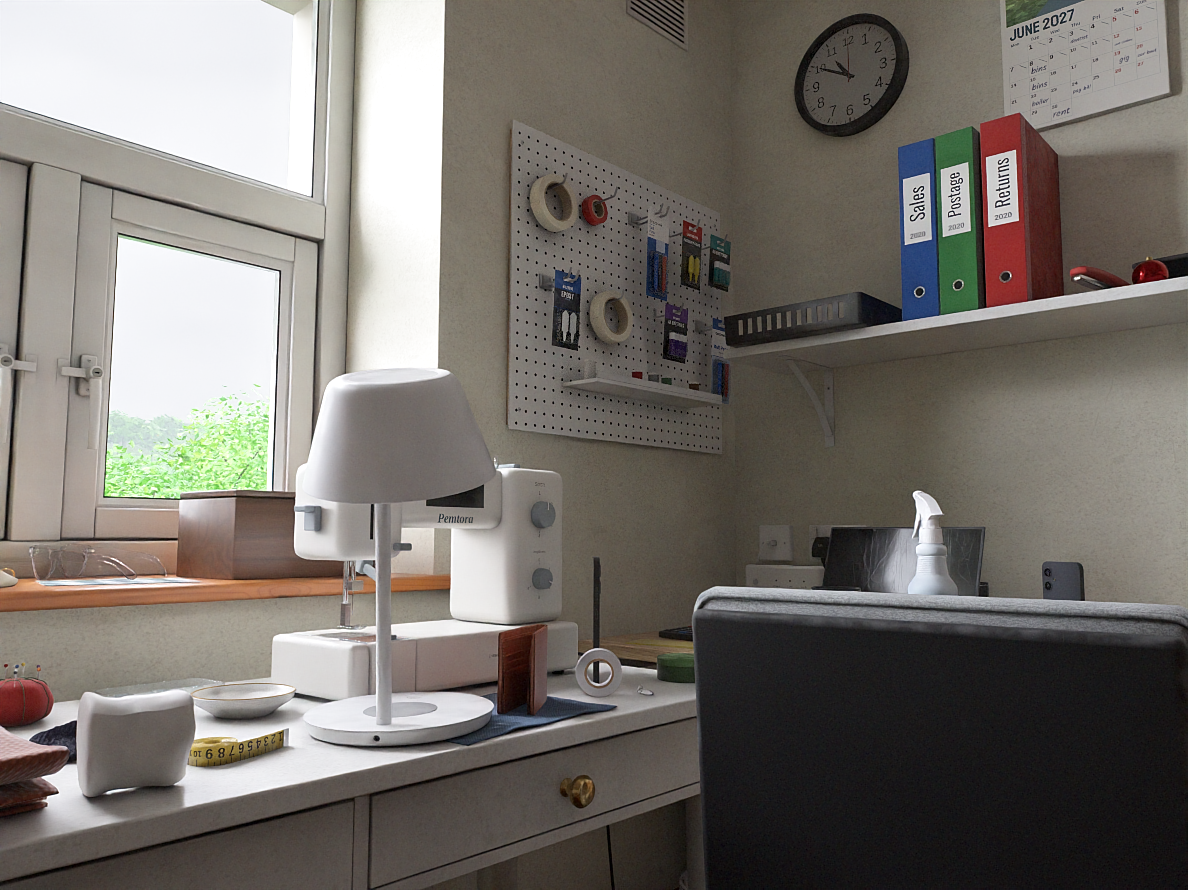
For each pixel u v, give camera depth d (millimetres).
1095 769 674
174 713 702
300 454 1812
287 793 717
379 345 1807
